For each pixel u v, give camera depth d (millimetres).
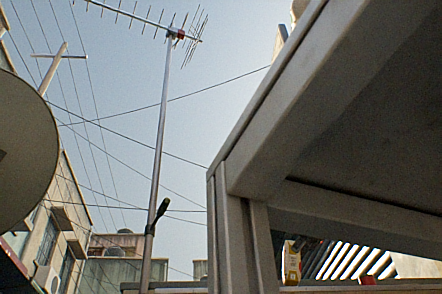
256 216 285
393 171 335
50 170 1373
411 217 371
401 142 306
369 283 1199
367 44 192
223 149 316
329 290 746
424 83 260
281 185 325
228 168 298
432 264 1523
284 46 247
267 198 306
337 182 345
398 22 183
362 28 185
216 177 315
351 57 197
